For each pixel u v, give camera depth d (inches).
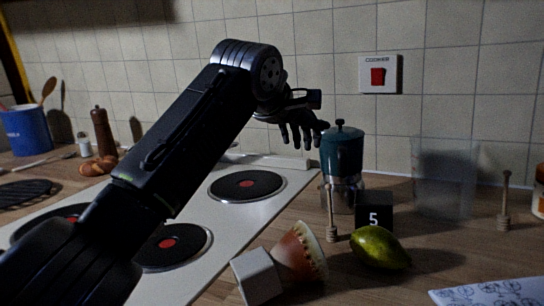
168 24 44.26
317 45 37.05
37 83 58.26
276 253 22.25
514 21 29.79
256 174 39.54
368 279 23.30
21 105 56.25
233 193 35.55
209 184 38.90
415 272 23.62
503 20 30.05
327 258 25.55
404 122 35.61
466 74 32.20
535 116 31.06
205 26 42.11
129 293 11.88
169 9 43.55
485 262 24.14
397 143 36.51
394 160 37.16
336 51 36.40
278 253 22.18
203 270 25.34
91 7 48.72
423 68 33.49
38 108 53.95
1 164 51.62
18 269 10.80
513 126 31.90
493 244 25.83
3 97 58.03
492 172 33.67
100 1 47.76
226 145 16.99
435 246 26.00
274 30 38.59
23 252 11.01
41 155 54.06
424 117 34.70
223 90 16.03
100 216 13.02
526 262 23.99
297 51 38.16
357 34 35.07
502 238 26.42
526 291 20.81
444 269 23.72
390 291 22.21
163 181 14.41
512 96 31.29
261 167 42.22
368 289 22.48
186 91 16.59
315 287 22.96
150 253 27.27
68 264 11.42
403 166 36.96
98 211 13.04
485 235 26.85
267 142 43.17
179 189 15.25
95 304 11.17
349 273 23.94
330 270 24.35
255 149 44.24
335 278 23.59
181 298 22.98
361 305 21.33
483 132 32.99
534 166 32.17
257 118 20.38
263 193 34.99
